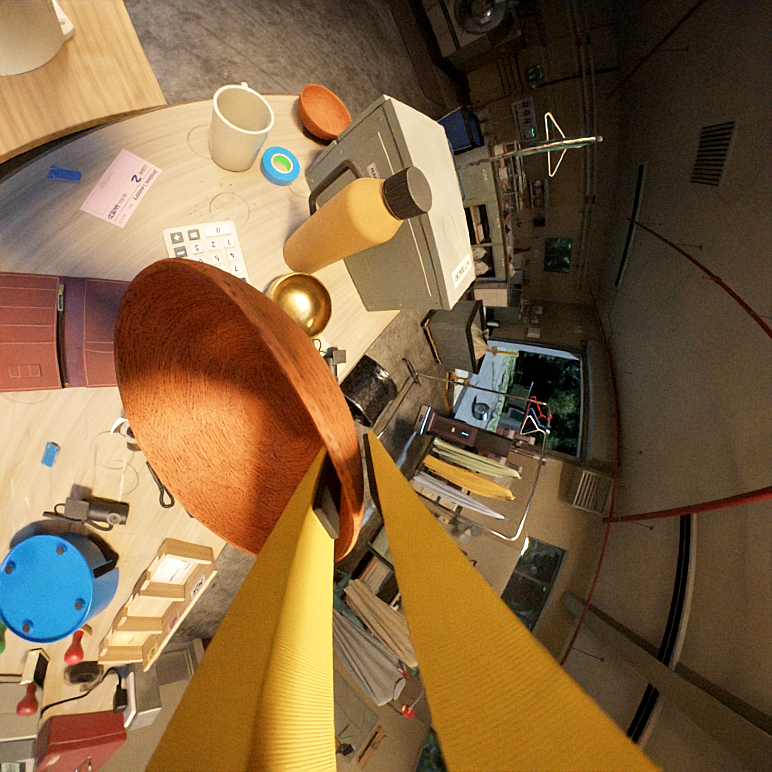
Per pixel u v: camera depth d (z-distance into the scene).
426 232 0.234
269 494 0.081
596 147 1.402
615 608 0.680
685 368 0.884
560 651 0.843
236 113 0.093
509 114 1.820
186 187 0.119
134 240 0.098
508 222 2.144
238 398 0.084
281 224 0.245
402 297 0.357
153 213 0.103
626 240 1.897
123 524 0.102
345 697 0.647
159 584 0.128
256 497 0.079
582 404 2.922
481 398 6.347
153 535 0.146
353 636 0.780
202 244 0.160
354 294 0.412
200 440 0.074
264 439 0.091
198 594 0.155
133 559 0.110
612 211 2.159
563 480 2.307
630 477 1.454
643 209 1.208
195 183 0.125
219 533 0.059
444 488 1.205
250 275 0.237
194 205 0.137
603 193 2.027
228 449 0.083
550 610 1.263
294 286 0.289
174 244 0.132
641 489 1.181
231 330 0.062
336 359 0.373
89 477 0.083
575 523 1.840
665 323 1.199
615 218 2.116
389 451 2.348
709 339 0.589
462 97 1.862
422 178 0.131
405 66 0.830
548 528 1.996
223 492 0.073
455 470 1.237
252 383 0.081
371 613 0.794
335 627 0.773
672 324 1.076
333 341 0.399
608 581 0.979
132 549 0.113
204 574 0.182
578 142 0.338
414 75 0.966
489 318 5.215
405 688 0.920
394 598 1.753
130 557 0.107
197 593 0.155
